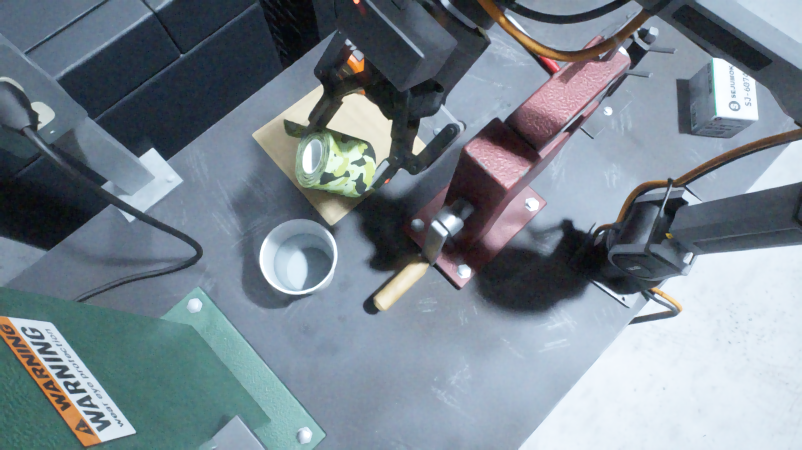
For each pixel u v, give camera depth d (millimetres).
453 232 538
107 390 346
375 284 697
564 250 718
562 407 1489
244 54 985
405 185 740
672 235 527
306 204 728
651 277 583
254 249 707
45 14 753
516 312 691
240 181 735
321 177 425
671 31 828
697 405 1502
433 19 346
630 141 770
